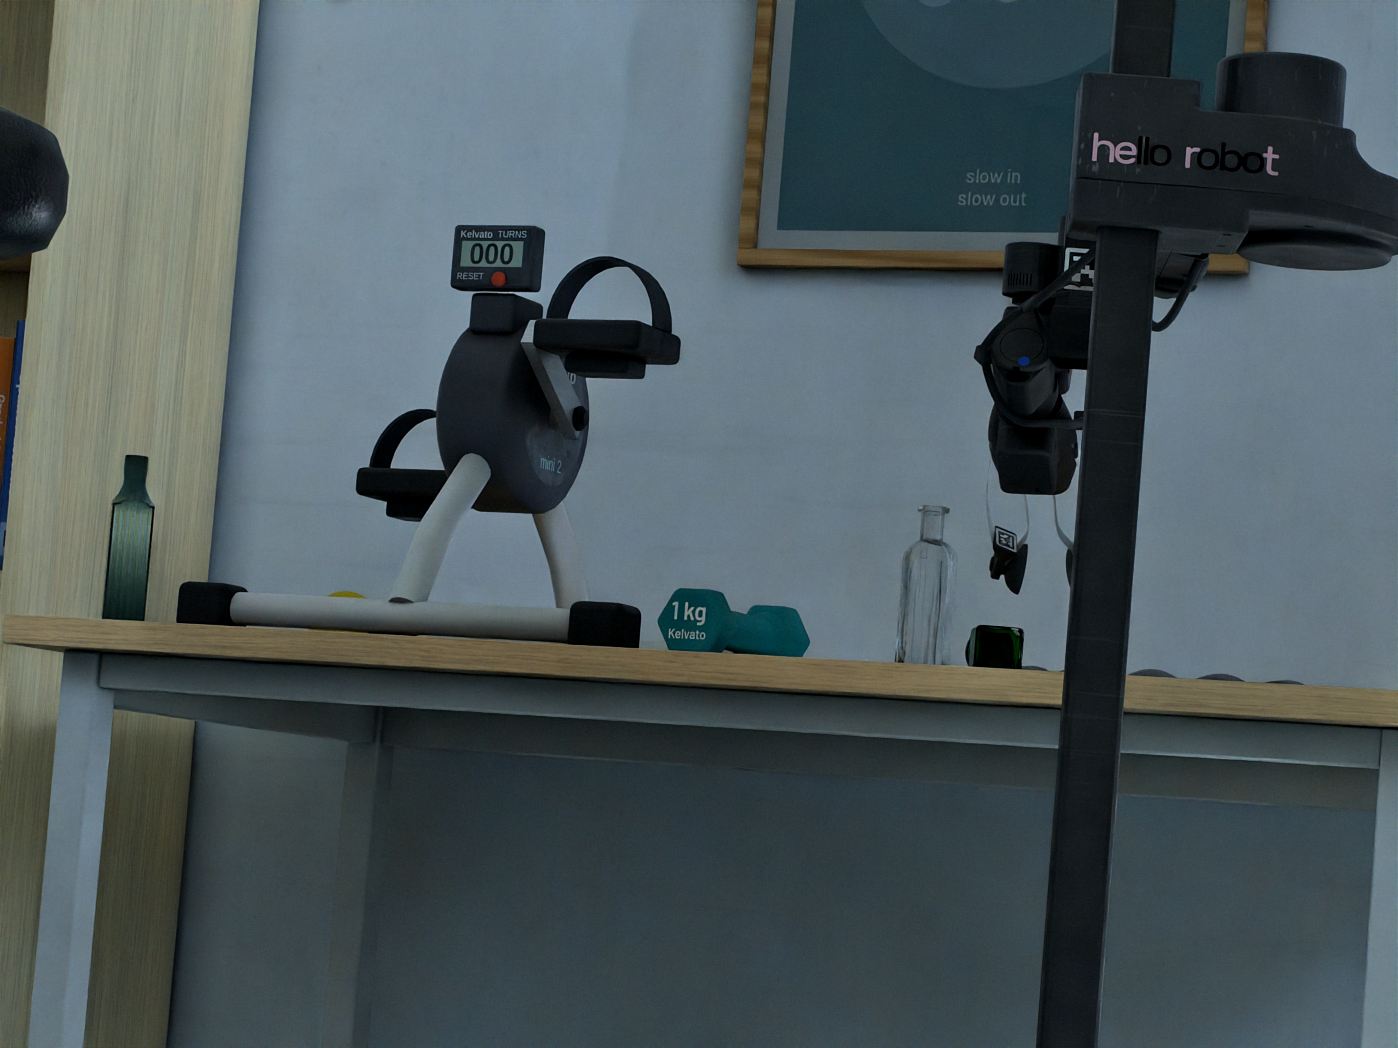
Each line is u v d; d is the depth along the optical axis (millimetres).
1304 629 3640
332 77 4092
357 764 3908
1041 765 3639
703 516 3884
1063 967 2586
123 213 3902
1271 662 3649
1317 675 3631
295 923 4018
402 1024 3961
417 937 3963
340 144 4081
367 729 3891
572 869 3904
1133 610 3705
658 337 3424
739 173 3903
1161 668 3689
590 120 3972
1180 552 3692
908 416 3810
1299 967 3613
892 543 3805
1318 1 3690
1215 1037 3637
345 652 3301
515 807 3934
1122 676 2599
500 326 3516
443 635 3384
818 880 3802
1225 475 3682
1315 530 3644
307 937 4011
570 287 3465
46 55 4200
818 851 3805
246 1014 4030
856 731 3164
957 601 3774
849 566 3820
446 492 3461
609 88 3967
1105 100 2607
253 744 4056
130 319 3922
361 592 4024
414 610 3384
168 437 3996
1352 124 3666
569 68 3987
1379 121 3656
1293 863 3624
